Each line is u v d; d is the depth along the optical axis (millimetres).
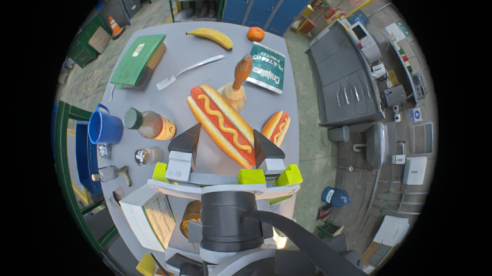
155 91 229
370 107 617
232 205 72
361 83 682
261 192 92
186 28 266
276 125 265
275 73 287
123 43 663
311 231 1189
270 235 68
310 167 1240
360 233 518
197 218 168
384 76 535
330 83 1116
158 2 822
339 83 976
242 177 92
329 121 1174
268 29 1131
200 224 64
